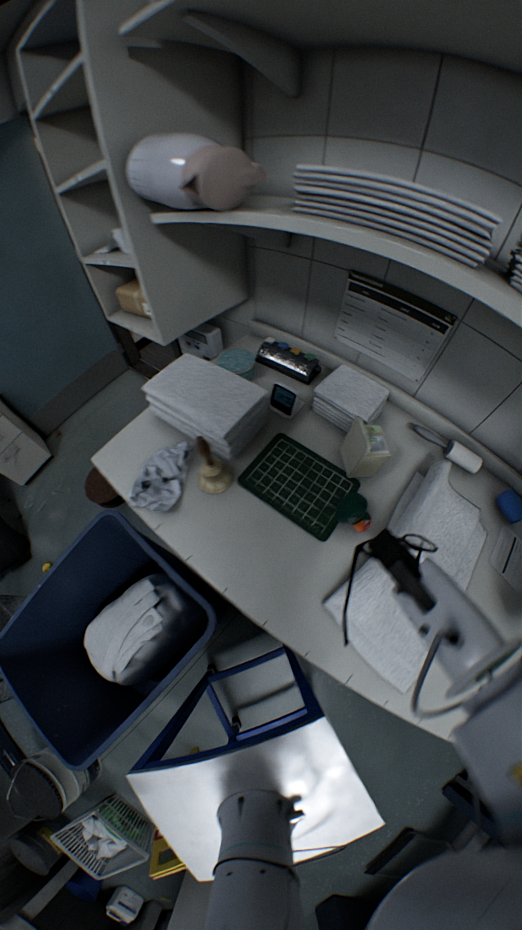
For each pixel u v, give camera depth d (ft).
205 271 1.743
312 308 2.048
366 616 1.316
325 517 1.683
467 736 0.268
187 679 3.367
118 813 1.686
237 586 1.480
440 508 1.645
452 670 0.383
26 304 3.281
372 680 1.200
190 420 1.714
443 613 0.469
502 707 0.246
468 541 1.542
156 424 2.044
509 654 0.373
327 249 1.508
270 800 0.798
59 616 2.292
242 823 0.624
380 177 0.511
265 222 0.789
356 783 0.867
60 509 4.670
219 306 2.148
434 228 0.561
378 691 1.163
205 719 3.051
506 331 1.120
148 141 0.571
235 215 0.819
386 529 0.855
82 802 1.826
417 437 2.024
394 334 1.739
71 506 4.714
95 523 2.226
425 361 1.727
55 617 2.234
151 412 2.108
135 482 1.626
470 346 1.385
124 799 2.053
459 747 0.280
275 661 3.562
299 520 1.672
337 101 0.529
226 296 2.125
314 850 0.595
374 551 0.839
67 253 3.272
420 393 1.989
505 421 1.548
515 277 0.547
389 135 0.611
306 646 1.315
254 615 1.401
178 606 2.825
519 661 0.316
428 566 0.575
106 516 2.290
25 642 1.896
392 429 2.054
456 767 2.282
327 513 1.696
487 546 1.566
